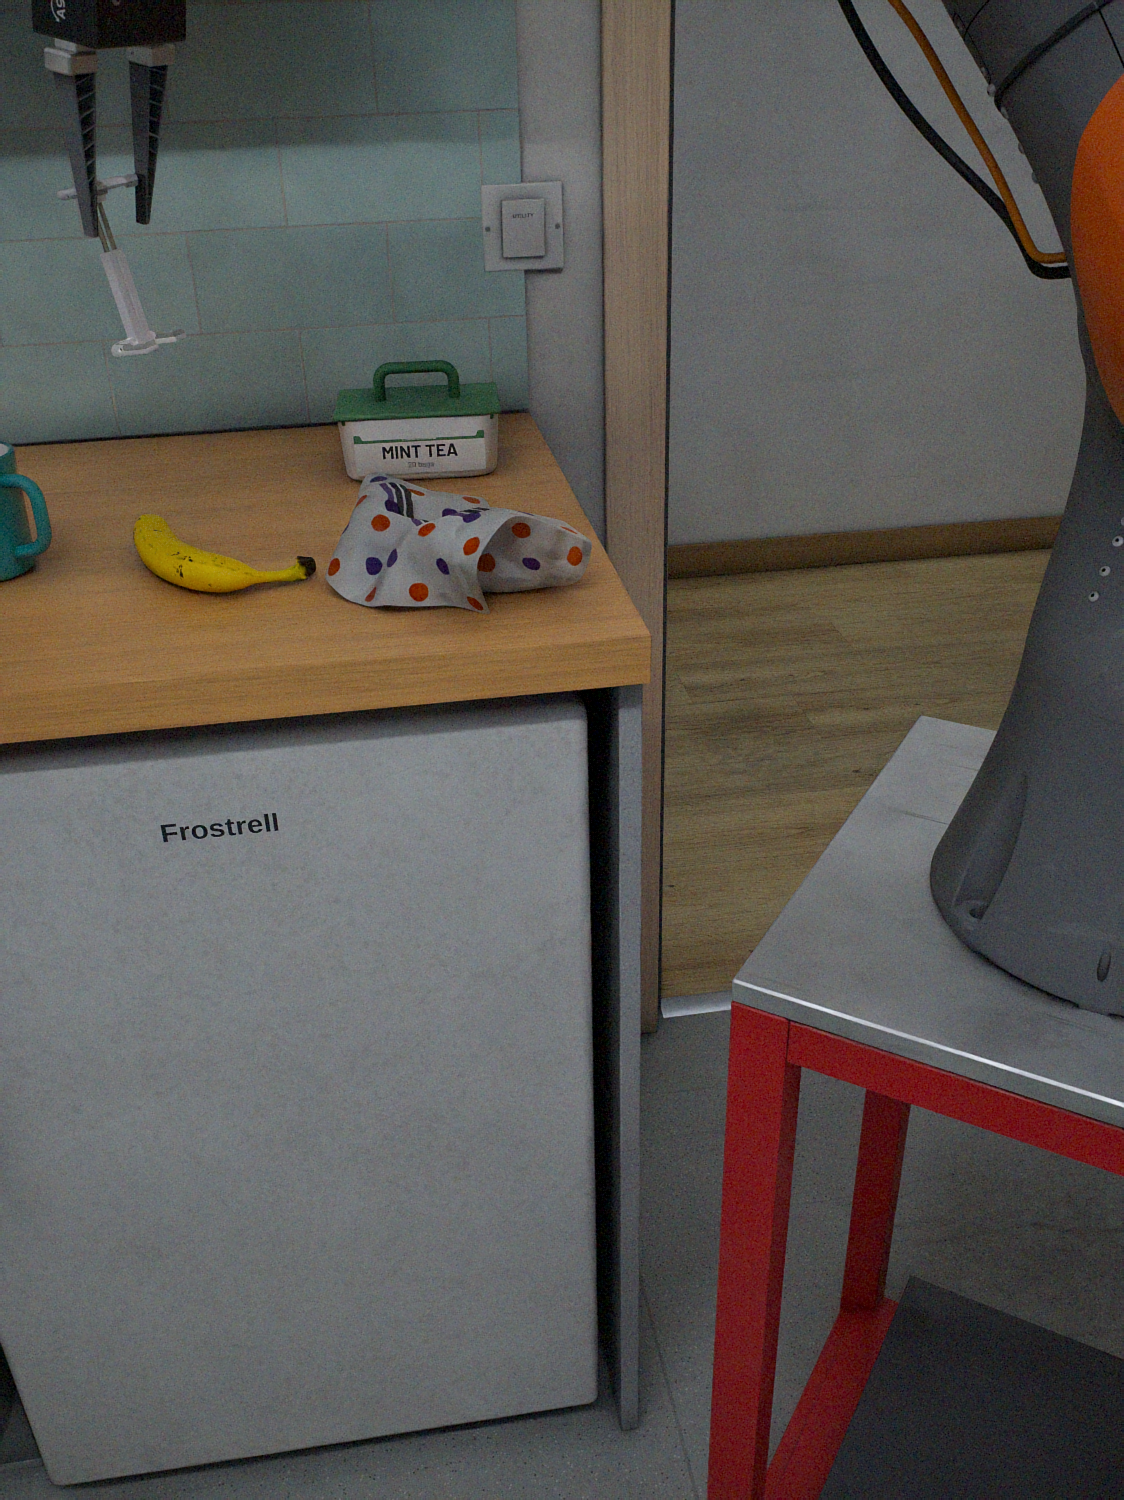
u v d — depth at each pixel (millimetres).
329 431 1403
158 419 1401
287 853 982
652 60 1306
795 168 3036
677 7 2839
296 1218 1160
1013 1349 1160
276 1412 1279
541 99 1318
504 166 1336
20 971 994
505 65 1292
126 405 1389
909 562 3531
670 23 1334
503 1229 1207
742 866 2284
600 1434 1368
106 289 1332
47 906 971
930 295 3226
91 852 956
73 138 819
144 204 893
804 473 3396
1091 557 717
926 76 2984
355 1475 1335
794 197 3066
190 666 889
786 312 3191
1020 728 754
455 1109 1128
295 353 1391
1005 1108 706
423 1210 1180
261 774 947
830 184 3065
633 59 1303
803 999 745
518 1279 1242
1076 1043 707
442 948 1046
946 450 3427
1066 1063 694
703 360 3215
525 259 1381
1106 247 574
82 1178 1100
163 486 1247
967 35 608
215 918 999
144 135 868
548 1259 1236
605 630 924
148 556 1020
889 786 948
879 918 810
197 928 1001
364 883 1005
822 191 3070
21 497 1035
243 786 950
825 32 2908
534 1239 1220
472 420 1213
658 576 1573
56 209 1290
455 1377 1296
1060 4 556
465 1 1261
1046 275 646
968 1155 1692
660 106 1327
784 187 3052
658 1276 1540
